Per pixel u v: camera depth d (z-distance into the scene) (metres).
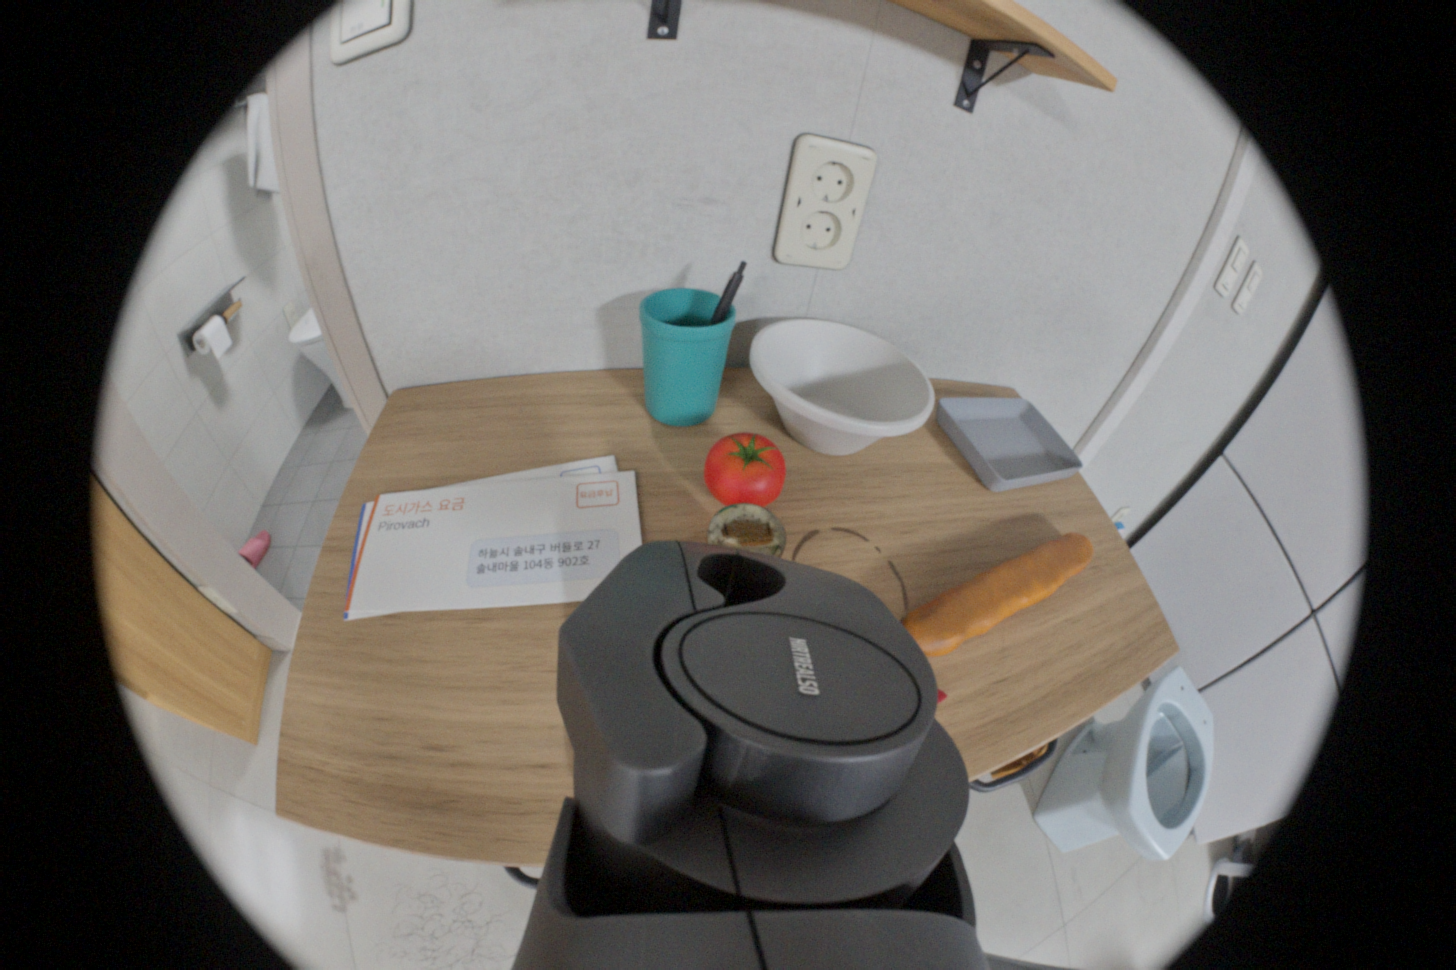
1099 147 0.252
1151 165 0.251
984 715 0.242
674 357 0.316
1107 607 0.308
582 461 0.337
